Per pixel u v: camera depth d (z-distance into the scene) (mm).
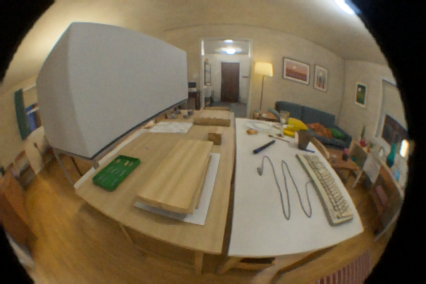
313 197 354
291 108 2123
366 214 528
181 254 816
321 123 1996
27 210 573
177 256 799
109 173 507
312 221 274
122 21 1122
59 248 511
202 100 2799
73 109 394
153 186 367
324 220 259
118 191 425
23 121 809
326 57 1348
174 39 2136
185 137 806
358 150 1261
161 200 324
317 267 456
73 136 492
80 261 529
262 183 452
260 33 1675
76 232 777
